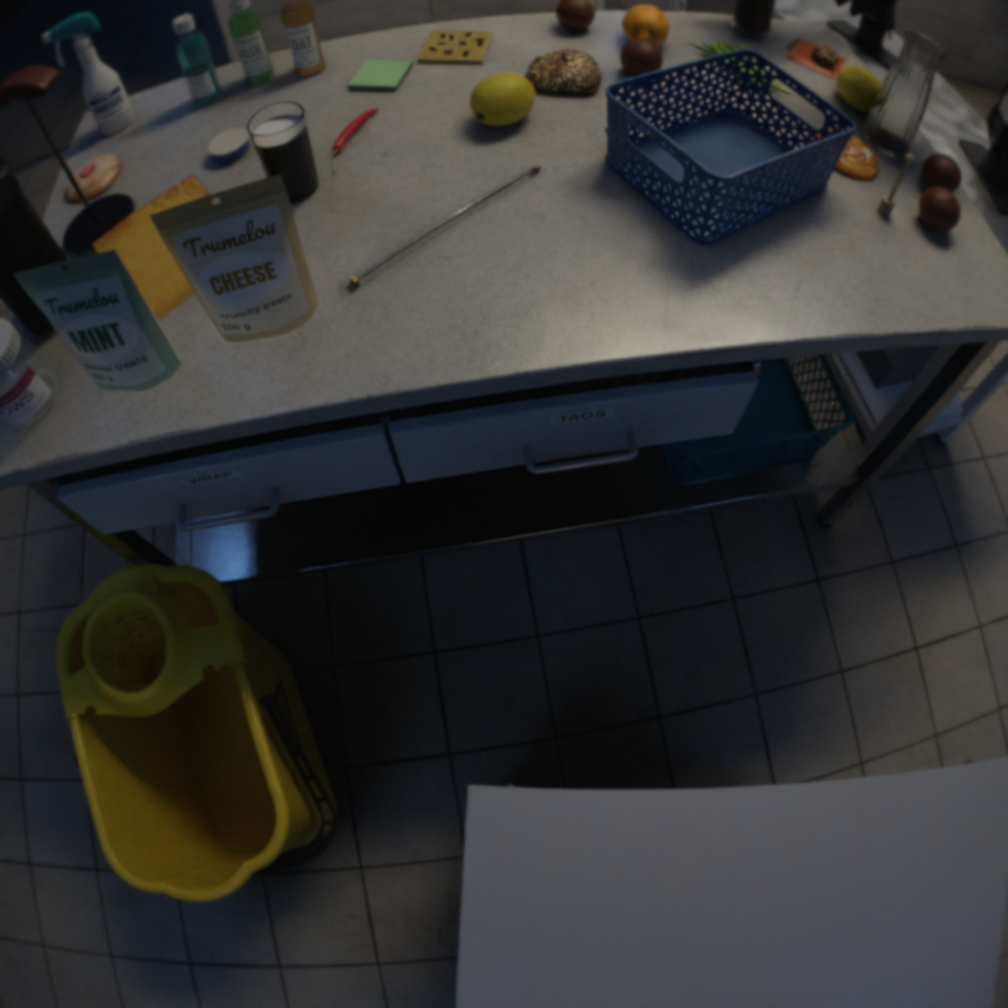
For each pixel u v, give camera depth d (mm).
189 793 1194
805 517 1484
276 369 710
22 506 1546
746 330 716
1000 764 476
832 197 805
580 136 846
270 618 1428
